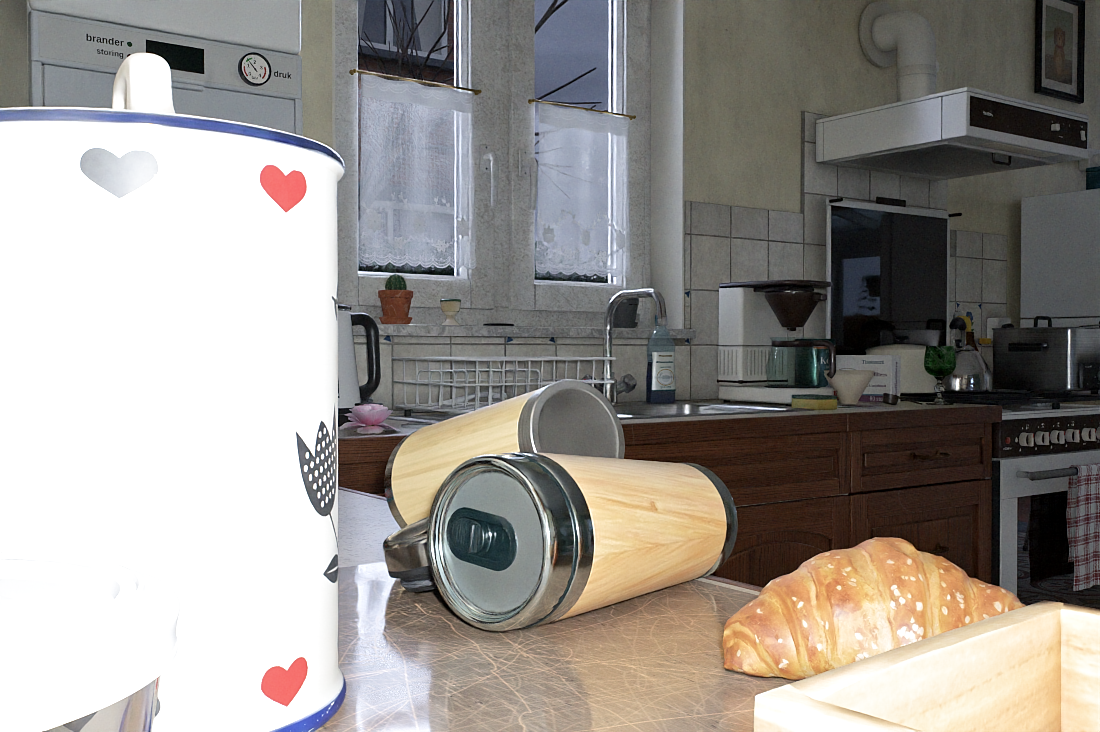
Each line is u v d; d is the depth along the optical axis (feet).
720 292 9.315
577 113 9.274
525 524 1.649
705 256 9.761
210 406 1.134
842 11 10.822
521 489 1.658
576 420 2.080
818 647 1.393
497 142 8.983
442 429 2.301
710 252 9.796
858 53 10.973
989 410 8.871
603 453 2.097
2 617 0.733
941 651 0.996
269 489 1.185
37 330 1.087
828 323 10.496
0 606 0.765
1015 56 12.592
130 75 1.238
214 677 1.141
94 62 5.689
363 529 2.714
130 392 1.098
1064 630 1.144
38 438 1.088
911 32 10.659
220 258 1.139
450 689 1.417
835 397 8.305
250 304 1.163
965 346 10.803
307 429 1.239
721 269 9.879
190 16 5.975
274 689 1.194
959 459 8.856
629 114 9.711
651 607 1.869
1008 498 9.098
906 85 10.689
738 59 9.990
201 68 6.008
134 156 1.096
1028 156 10.264
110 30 5.733
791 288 8.935
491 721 1.295
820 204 10.652
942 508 8.673
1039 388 11.174
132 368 1.098
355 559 2.324
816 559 1.497
